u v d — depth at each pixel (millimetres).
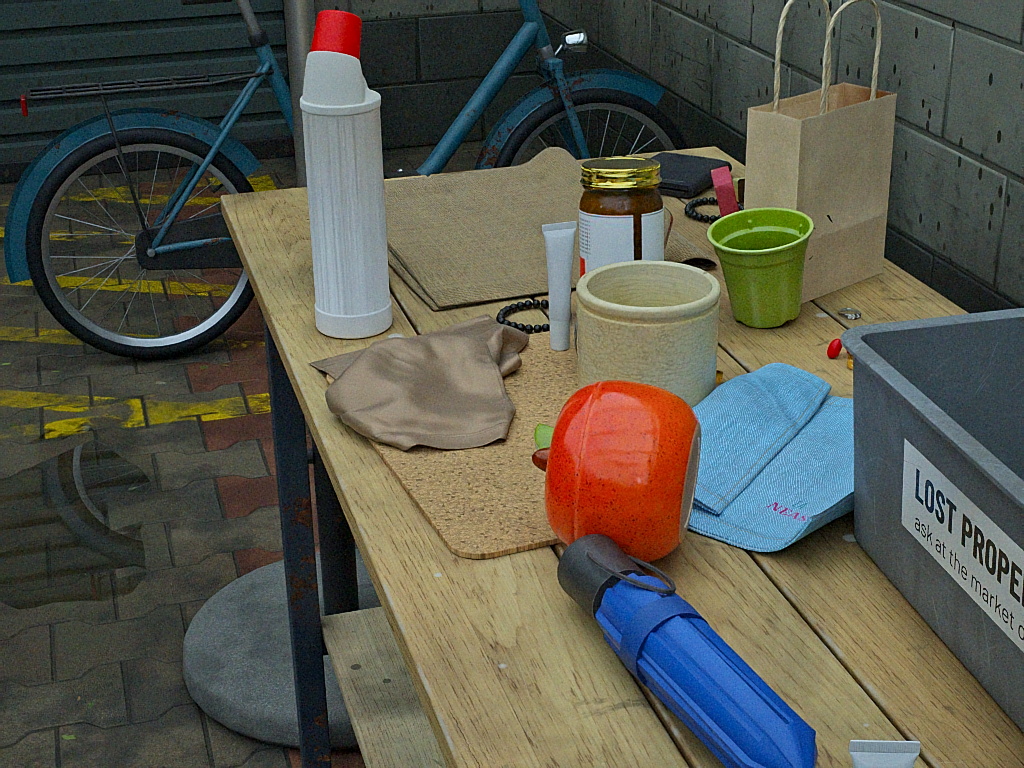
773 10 3295
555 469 1022
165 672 2369
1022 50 2474
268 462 2997
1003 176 2566
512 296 1522
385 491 1171
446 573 1063
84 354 3490
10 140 4675
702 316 1189
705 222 1726
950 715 911
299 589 1989
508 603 1028
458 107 4950
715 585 1044
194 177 3314
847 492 1148
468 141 5005
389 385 1259
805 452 1180
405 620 1011
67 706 2296
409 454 1216
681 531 1033
